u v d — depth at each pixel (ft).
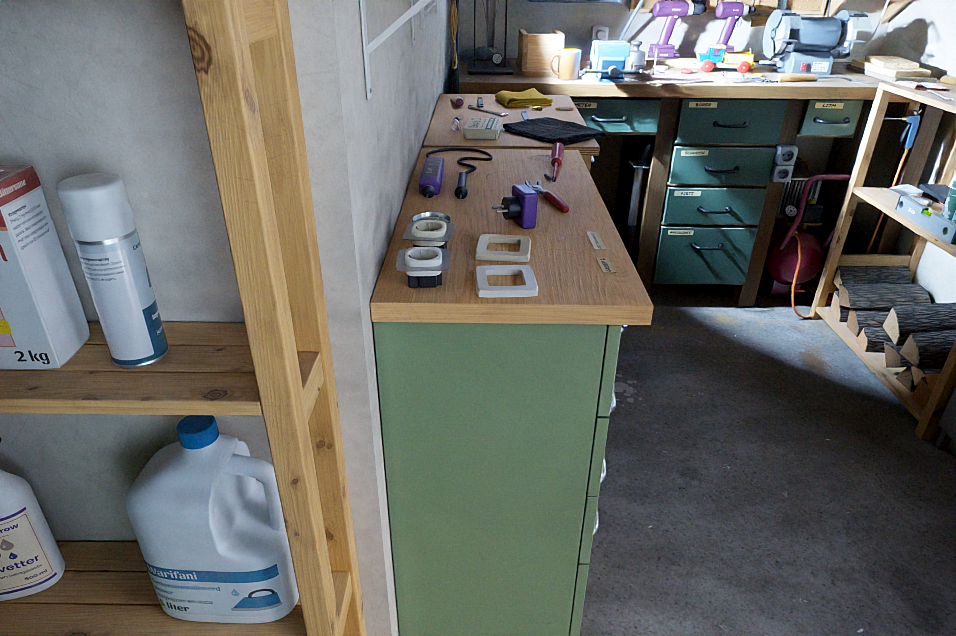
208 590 2.625
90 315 2.507
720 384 7.260
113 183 1.971
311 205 2.240
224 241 2.349
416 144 4.494
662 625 4.633
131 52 2.031
